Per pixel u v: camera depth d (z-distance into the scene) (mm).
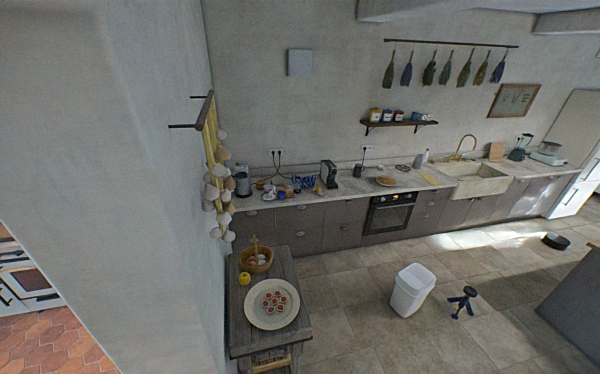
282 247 1828
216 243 1349
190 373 921
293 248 2705
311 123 2599
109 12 380
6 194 445
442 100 2860
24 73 366
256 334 1269
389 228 2906
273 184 2470
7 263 1834
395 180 2707
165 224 563
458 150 3225
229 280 1556
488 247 3176
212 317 994
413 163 3072
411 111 2832
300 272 2715
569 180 3388
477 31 2532
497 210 3326
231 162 2600
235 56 2104
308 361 1945
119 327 697
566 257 3066
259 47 2114
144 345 767
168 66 707
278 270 1638
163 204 544
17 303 2051
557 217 3832
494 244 3231
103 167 463
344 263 2852
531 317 2343
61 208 483
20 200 456
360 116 2701
